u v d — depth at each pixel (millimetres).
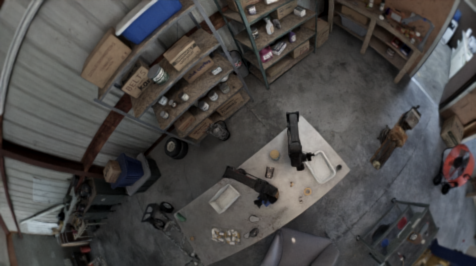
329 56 2335
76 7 635
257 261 1805
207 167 2486
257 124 2422
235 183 1423
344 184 1764
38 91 803
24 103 675
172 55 1296
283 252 1376
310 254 1261
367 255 1291
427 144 1319
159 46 1659
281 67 2358
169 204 2460
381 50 1725
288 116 1004
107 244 2813
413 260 520
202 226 1394
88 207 2147
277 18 1773
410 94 1619
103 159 2330
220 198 1421
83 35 910
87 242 3041
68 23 680
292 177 1278
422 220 657
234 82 2172
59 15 534
